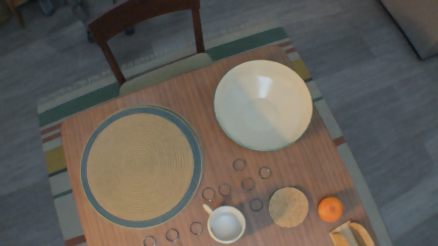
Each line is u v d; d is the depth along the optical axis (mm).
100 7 2048
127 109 928
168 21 1978
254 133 888
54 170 1645
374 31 1939
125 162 873
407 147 1654
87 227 816
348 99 1764
